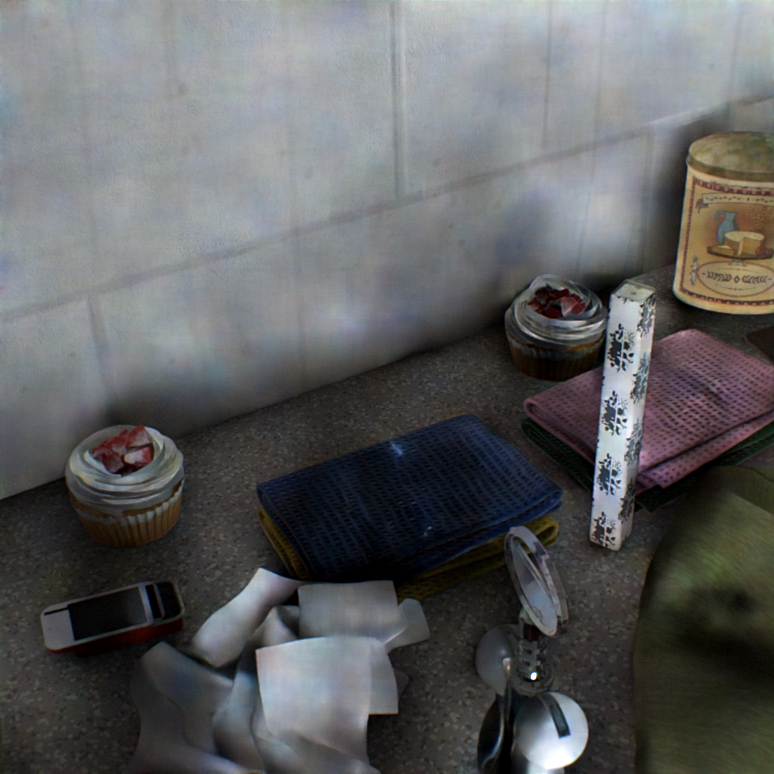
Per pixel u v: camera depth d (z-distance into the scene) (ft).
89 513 2.285
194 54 2.228
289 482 2.299
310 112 2.407
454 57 2.515
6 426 2.402
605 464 2.199
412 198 2.634
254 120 2.353
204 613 2.189
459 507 2.240
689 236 2.896
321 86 2.391
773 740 1.812
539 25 2.584
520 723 1.523
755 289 2.898
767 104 3.049
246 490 2.459
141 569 2.285
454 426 2.430
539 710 1.513
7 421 2.397
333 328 2.696
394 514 2.230
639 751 1.861
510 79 2.613
